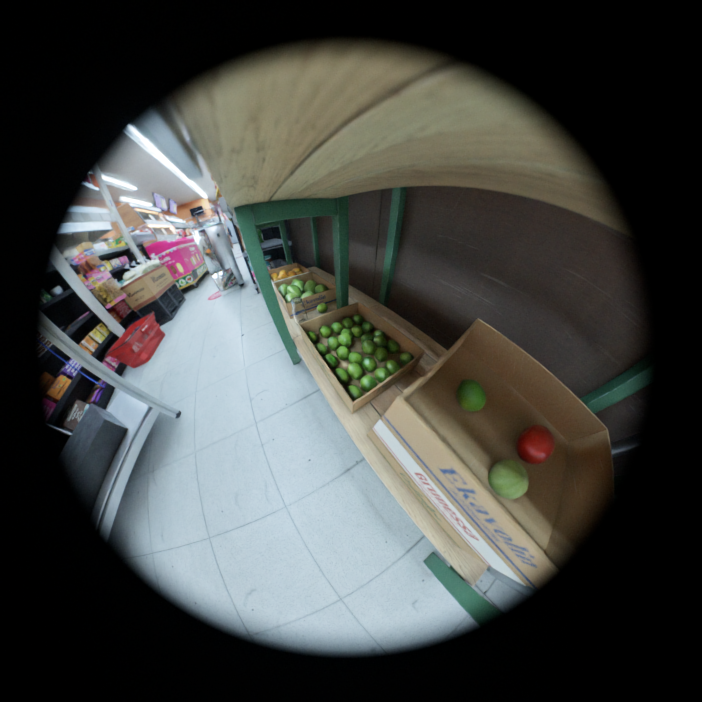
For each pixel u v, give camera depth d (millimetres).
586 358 133
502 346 206
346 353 451
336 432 444
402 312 699
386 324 500
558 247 130
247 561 151
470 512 83
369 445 304
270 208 245
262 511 260
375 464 273
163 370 584
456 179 91
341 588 128
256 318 914
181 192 2812
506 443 140
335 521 259
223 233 914
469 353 274
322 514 272
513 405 180
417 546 195
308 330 533
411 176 115
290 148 60
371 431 264
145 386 490
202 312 1049
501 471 100
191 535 153
